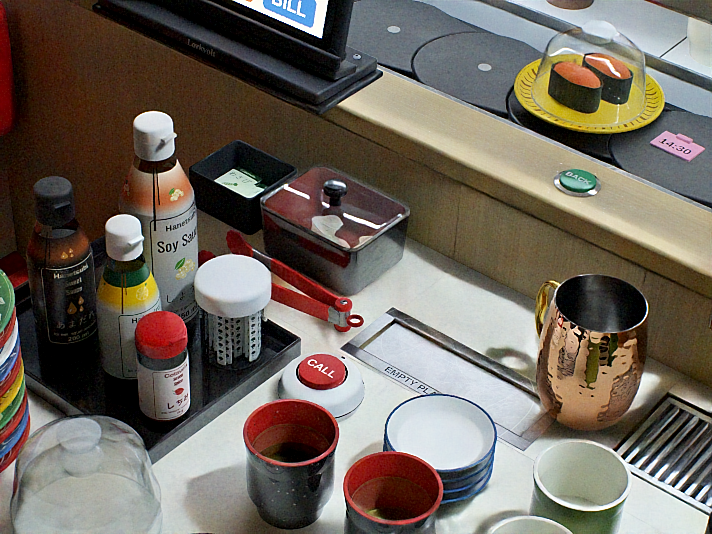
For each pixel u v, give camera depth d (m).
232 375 1.304
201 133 1.614
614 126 1.444
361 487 1.132
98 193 1.797
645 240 1.297
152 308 1.240
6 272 1.928
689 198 1.382
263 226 1.424
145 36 1.599
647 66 1.530
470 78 1.535
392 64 1.551
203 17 1.345
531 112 1.450
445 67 1.551
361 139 1.458
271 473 1.124
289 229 1.399
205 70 1.560
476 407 1.210
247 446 1.128
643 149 1.440
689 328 1.305
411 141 1.415
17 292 1.365
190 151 1.642
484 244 1.418
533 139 1.419
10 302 1.142
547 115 1.456
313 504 1.150
